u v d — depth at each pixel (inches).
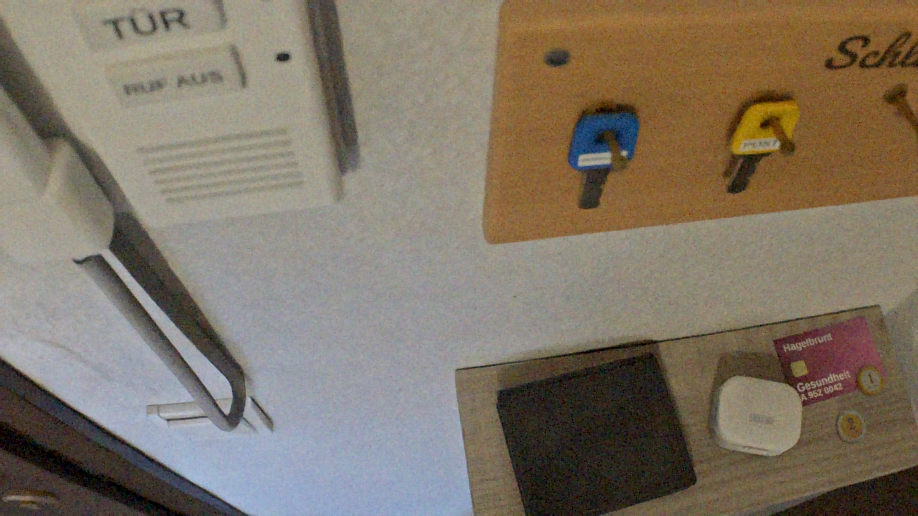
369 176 11.95
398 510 43.36
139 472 25.44
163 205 9.94
